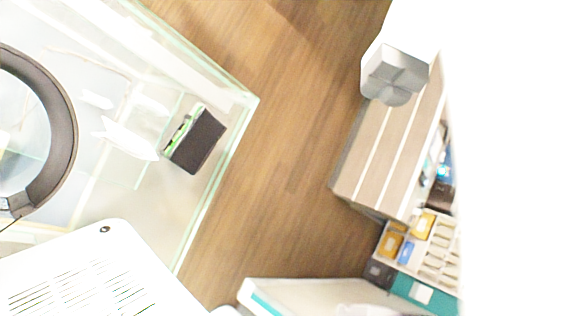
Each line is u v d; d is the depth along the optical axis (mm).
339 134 2676
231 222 1923
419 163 2327
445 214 4163
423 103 2488
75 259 279
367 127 2694
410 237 4345
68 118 234
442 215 3971
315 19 2011
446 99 2389
